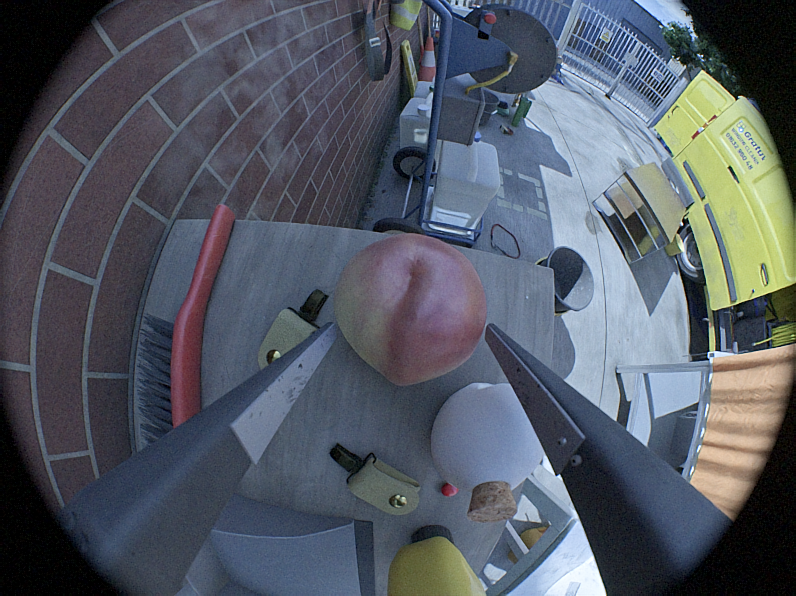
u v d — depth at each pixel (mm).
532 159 1346
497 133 1422
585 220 1200
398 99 1378
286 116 366
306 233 178
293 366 70
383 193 1251
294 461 130
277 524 94
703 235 667
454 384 145
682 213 761
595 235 1169
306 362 80
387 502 109
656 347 926
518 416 76
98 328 99
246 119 265
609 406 867
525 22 183
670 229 705
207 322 160
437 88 380
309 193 589
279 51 236
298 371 73
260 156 344
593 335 995
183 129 159
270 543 100
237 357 152
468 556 99
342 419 140
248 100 246
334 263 170
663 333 946
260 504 113
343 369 150
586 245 1147
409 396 144
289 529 92
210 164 235
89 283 86
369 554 103
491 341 99
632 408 683
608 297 1050
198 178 223
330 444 135
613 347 965
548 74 290
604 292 1064
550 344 149
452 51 315
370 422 140
